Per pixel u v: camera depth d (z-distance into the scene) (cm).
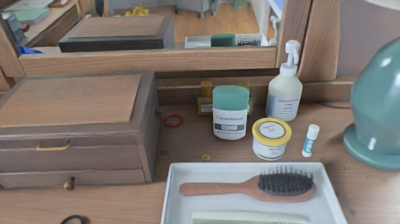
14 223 43.9
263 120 52.9
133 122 41.6
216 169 49.7
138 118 42.3
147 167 45.1
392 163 47.1
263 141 48.8
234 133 54.9
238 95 49.2
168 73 76.6
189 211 43.6
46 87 50.5
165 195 44.2
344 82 61.3
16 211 45.7
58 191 48.5
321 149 53.0
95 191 48.1
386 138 44.0
